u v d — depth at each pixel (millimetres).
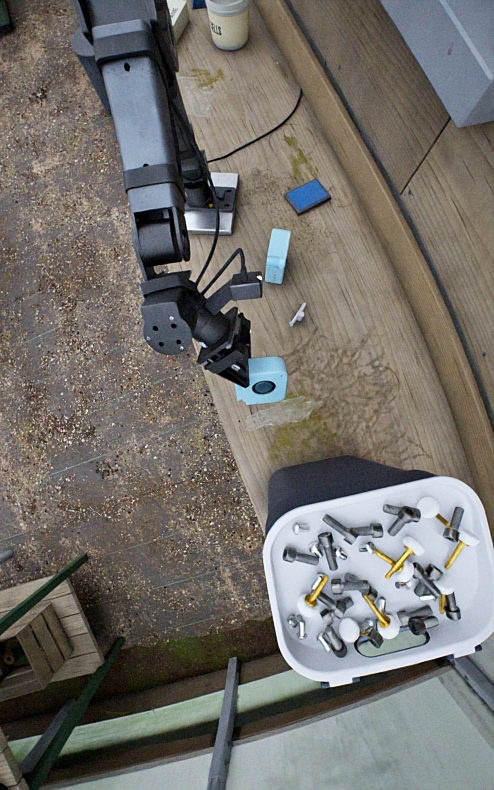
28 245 1535
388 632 233
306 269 618
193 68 645
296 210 613
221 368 409
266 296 615
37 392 1497
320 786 743
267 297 615
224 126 635
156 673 1420
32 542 1460
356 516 268
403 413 604
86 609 1445
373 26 392
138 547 1460
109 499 1472
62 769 1046
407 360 608
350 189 626
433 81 295
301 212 614
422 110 386
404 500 269
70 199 1545
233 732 1032
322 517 269
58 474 1477
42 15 1616
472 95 263
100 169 1553
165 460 1478
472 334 486
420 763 710
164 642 1436
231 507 1467
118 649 1367
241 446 603
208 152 632
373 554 267
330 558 250
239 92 640
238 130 635
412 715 866
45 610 1202
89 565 1456
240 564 1454
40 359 1505
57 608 1250
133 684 1417
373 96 462
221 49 647
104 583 1451
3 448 1485
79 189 1548
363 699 1000
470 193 377
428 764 700
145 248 286
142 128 233
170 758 991
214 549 1458
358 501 263
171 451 1480
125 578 1452
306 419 604
